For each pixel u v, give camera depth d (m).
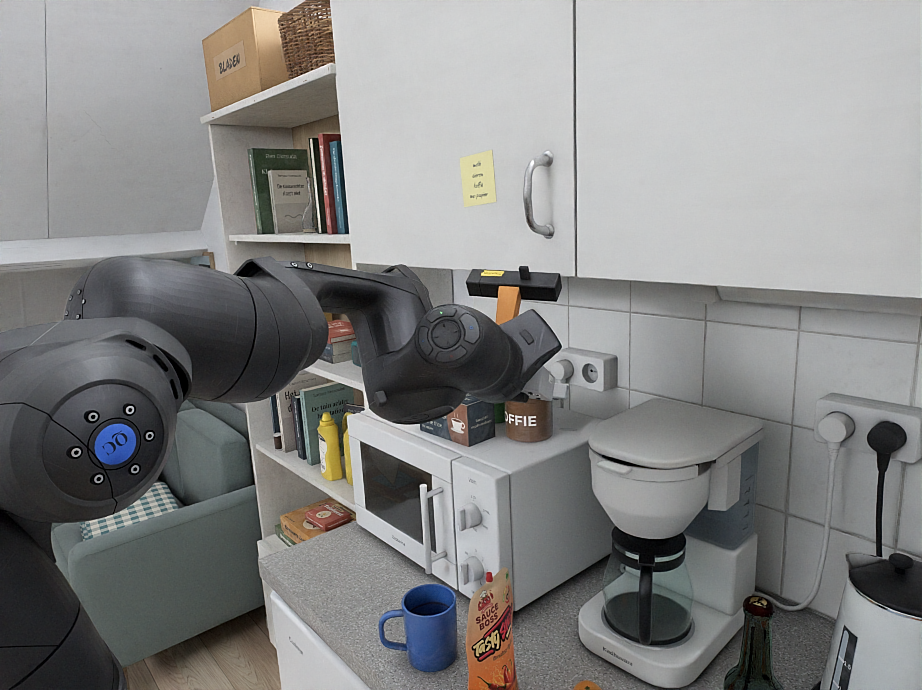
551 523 1.056
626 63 0.735
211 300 0.480
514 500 0.988
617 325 1.206
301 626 1.136
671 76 0.696
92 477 0.356
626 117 0.748
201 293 0.476
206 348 0.475
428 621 0.899
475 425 1.089
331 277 0.653
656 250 0.749
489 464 1.012
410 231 1.119
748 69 0.633
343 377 1.559
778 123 0.621
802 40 0.592
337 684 1.046
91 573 1.966
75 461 0.349
